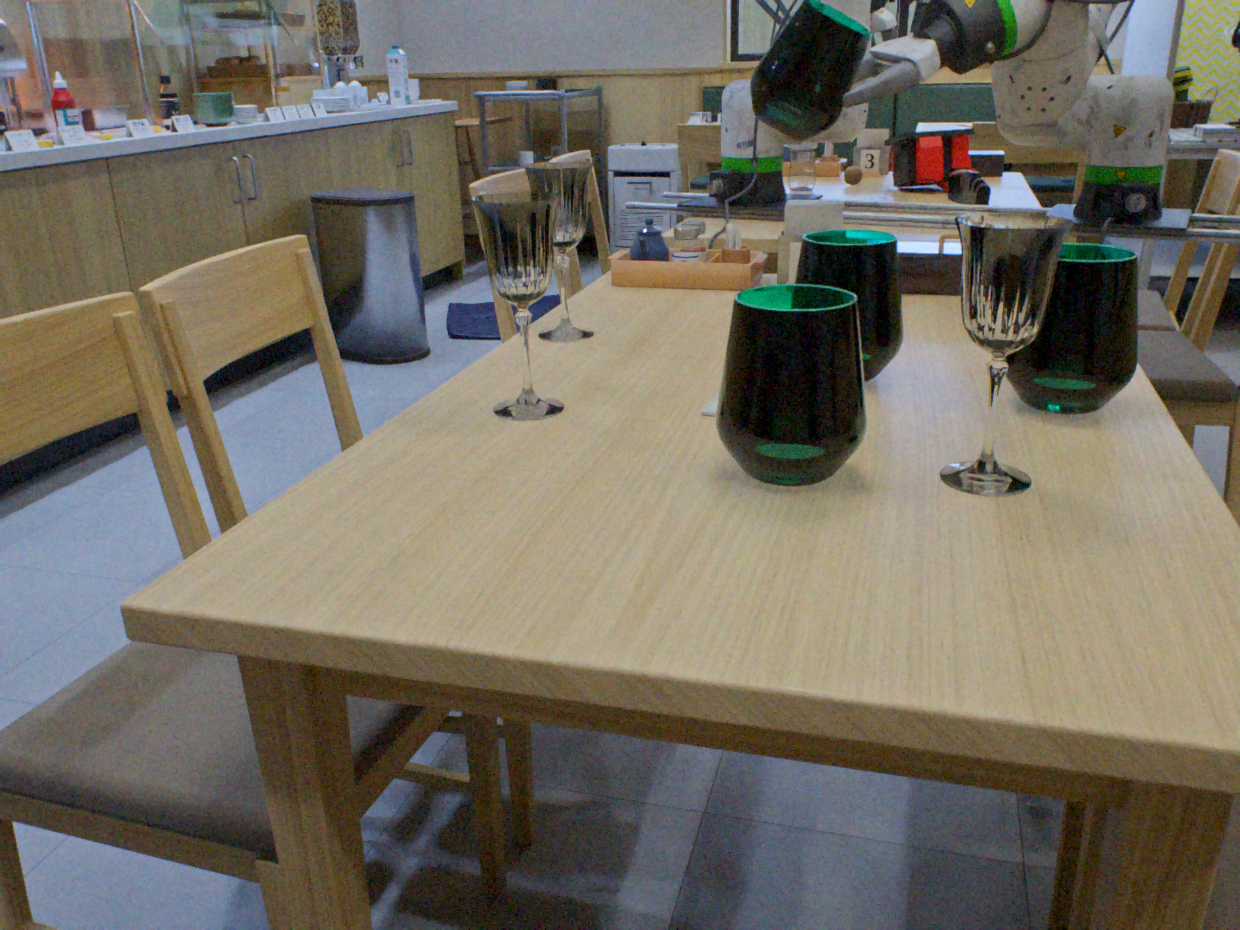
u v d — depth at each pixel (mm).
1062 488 863
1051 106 1449
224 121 3531
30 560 2451
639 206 2398
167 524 2625
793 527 805
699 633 662
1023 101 1463
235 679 1143
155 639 718
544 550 778
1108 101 1930
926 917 1385
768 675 615
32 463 2936
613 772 1679
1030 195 2530
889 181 2858
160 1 4148
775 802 1603
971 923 1374
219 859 994
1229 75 4558
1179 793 611
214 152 3459
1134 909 648
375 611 698
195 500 1363
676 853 1506
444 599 711
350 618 690
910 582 718
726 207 2234
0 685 1957
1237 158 2533
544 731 1785
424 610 697
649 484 892
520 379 1190
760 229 2145
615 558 763
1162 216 2010
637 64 5716
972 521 808
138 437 3243
